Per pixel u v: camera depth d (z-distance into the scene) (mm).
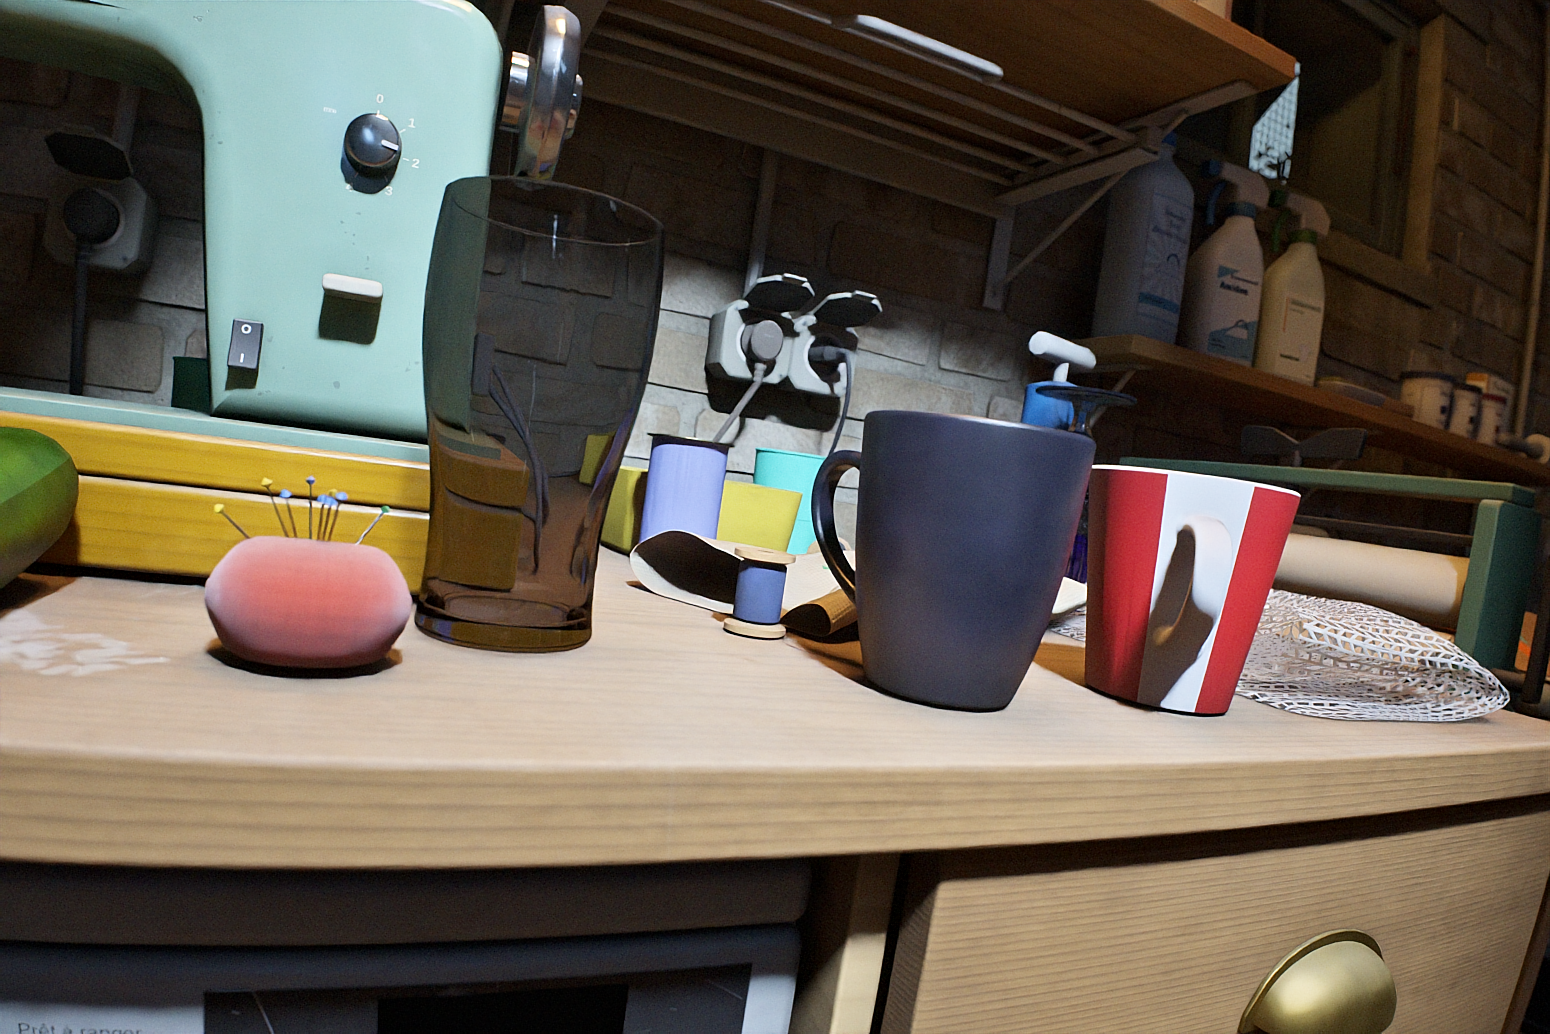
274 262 391
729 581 580
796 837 243
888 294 976
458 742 218
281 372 398
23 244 661
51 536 279
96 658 230
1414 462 1383
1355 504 1331
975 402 1037
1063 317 1068
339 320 405
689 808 230
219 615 239
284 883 235
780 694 314
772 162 879
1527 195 1460
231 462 338
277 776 190
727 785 233
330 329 404
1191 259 1021
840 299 833
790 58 815
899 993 291
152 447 326
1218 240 1004
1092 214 1071
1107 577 388
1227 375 953
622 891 273
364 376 412
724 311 856
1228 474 828
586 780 218
